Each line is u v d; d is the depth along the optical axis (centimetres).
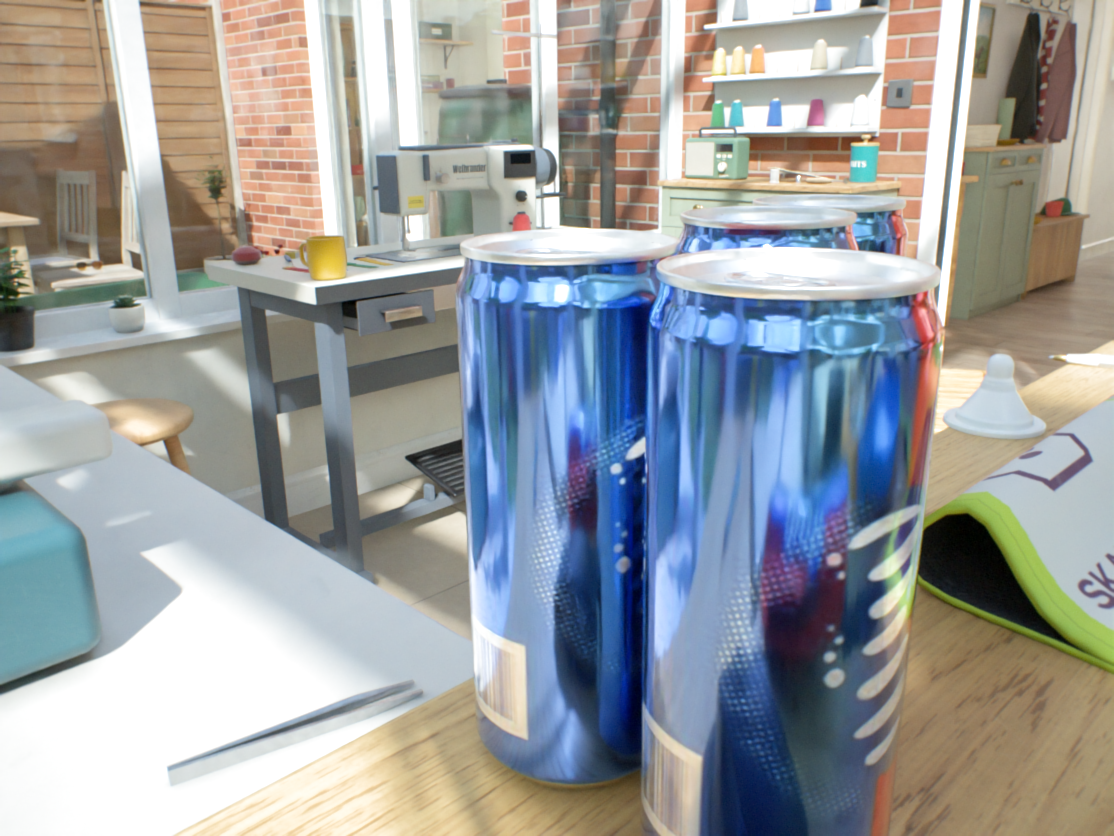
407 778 25.5
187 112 632.3
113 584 58.1
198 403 243.2
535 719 23.7
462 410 23.2
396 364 265.9
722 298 16.4
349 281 200.1
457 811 24.2
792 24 332.4
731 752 18.5
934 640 31.9
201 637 51.9
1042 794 24.5
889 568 17.5
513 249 24.8
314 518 266.5
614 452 21.5
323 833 23.5
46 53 566.4
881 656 18.1
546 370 20.8
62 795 39.6
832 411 16.1
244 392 251.7
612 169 402.1
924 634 32.2
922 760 25.9
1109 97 705.6
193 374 240.6
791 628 17.4
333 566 60.1
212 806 38.8
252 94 625.1
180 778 40.2
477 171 243.9
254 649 50.6
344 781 25.4
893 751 19.5
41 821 38.1
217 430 248.4
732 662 18.0
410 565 236.7
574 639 22.8
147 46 605.8
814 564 17.0
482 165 244.7
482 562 23.5
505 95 384.0
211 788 39.9
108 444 53.9
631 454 21.7
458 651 50.1
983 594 34.2
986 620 33.1
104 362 224.4
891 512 17.1
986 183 495.5
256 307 230.6
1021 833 23.2
